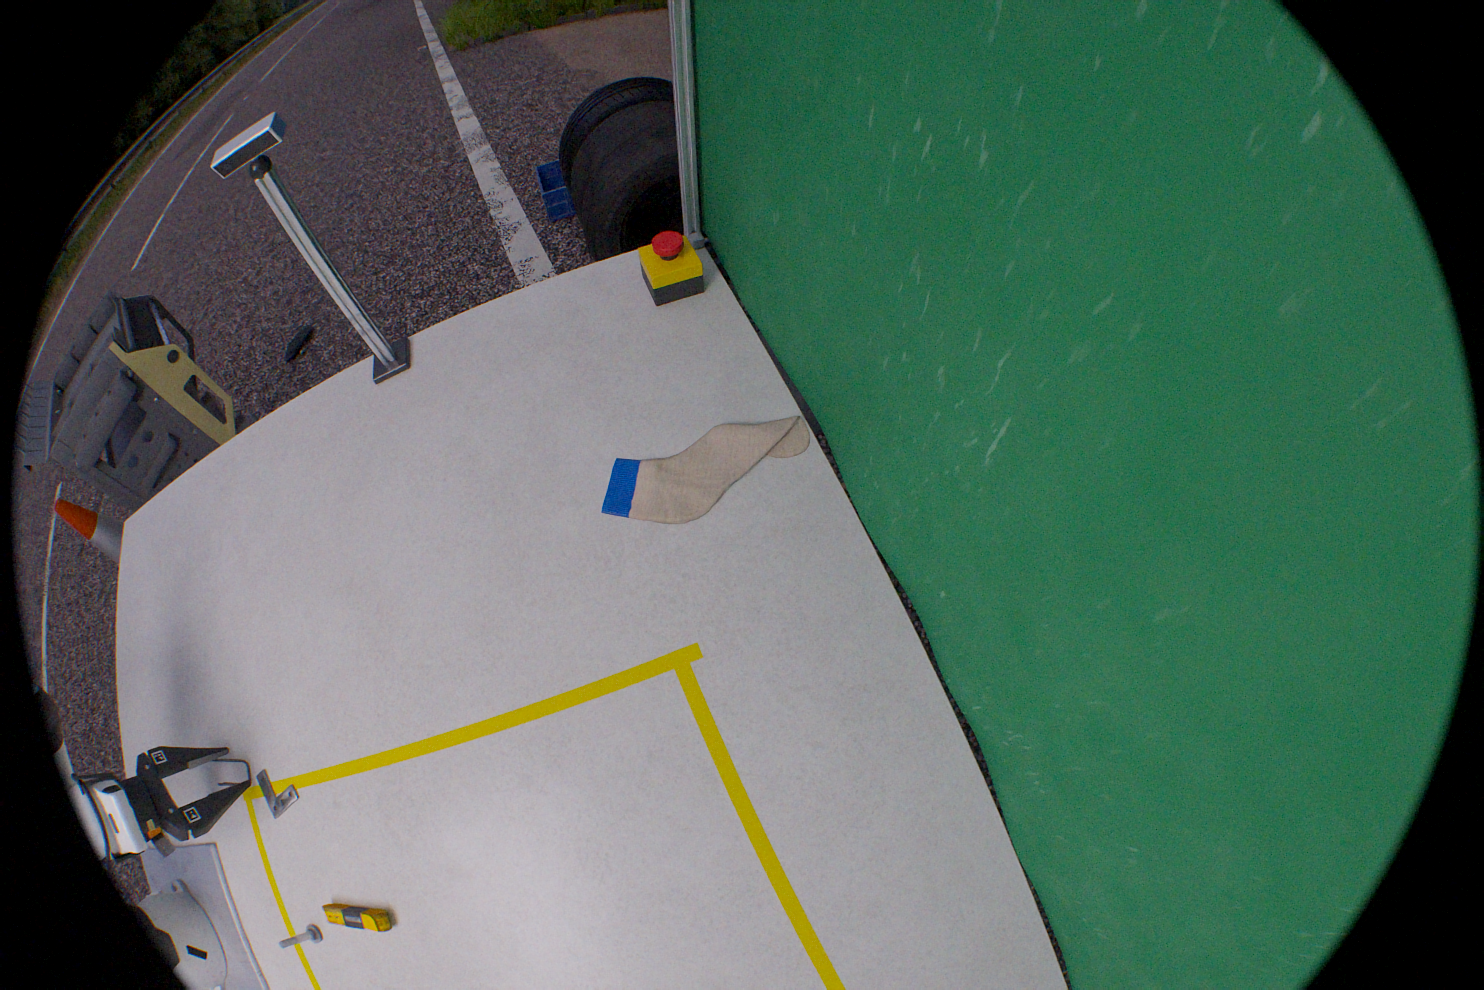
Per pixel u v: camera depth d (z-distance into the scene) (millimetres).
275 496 539
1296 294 93
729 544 531
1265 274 102
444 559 516
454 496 545
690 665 483
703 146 567
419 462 562
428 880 378
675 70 459
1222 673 166
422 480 552
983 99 184
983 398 288
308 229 393
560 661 480
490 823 411
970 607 396
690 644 491
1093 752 281
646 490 548
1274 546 129
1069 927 332
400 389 605
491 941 359
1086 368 205
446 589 503
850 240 366
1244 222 101
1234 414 137
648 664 482
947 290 282
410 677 463
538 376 611
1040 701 329
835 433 549
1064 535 263
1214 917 157
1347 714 97
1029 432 261
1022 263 215
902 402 384
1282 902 109
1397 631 74
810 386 570
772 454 570
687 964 365
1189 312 141
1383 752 74
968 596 395
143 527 507
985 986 345
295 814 383
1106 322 183
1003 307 241
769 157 412
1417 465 61
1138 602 214
